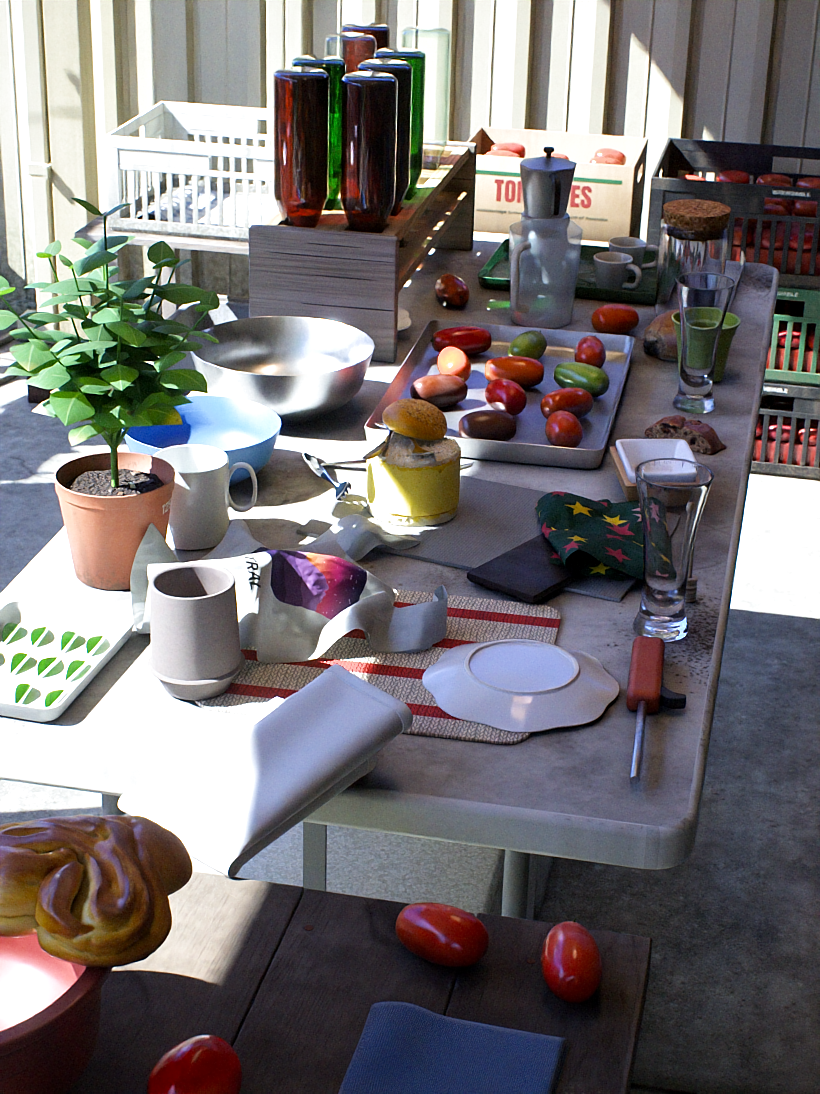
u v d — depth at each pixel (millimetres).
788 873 2973
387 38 4803
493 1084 1360
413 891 2128
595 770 1754
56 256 5016
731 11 4600
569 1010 1441
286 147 4928
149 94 4979
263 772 1655
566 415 2447
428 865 2174
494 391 2553
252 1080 1362
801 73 4624
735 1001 2685
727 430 2545
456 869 2169
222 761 1661
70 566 2116
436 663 1916
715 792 3181
